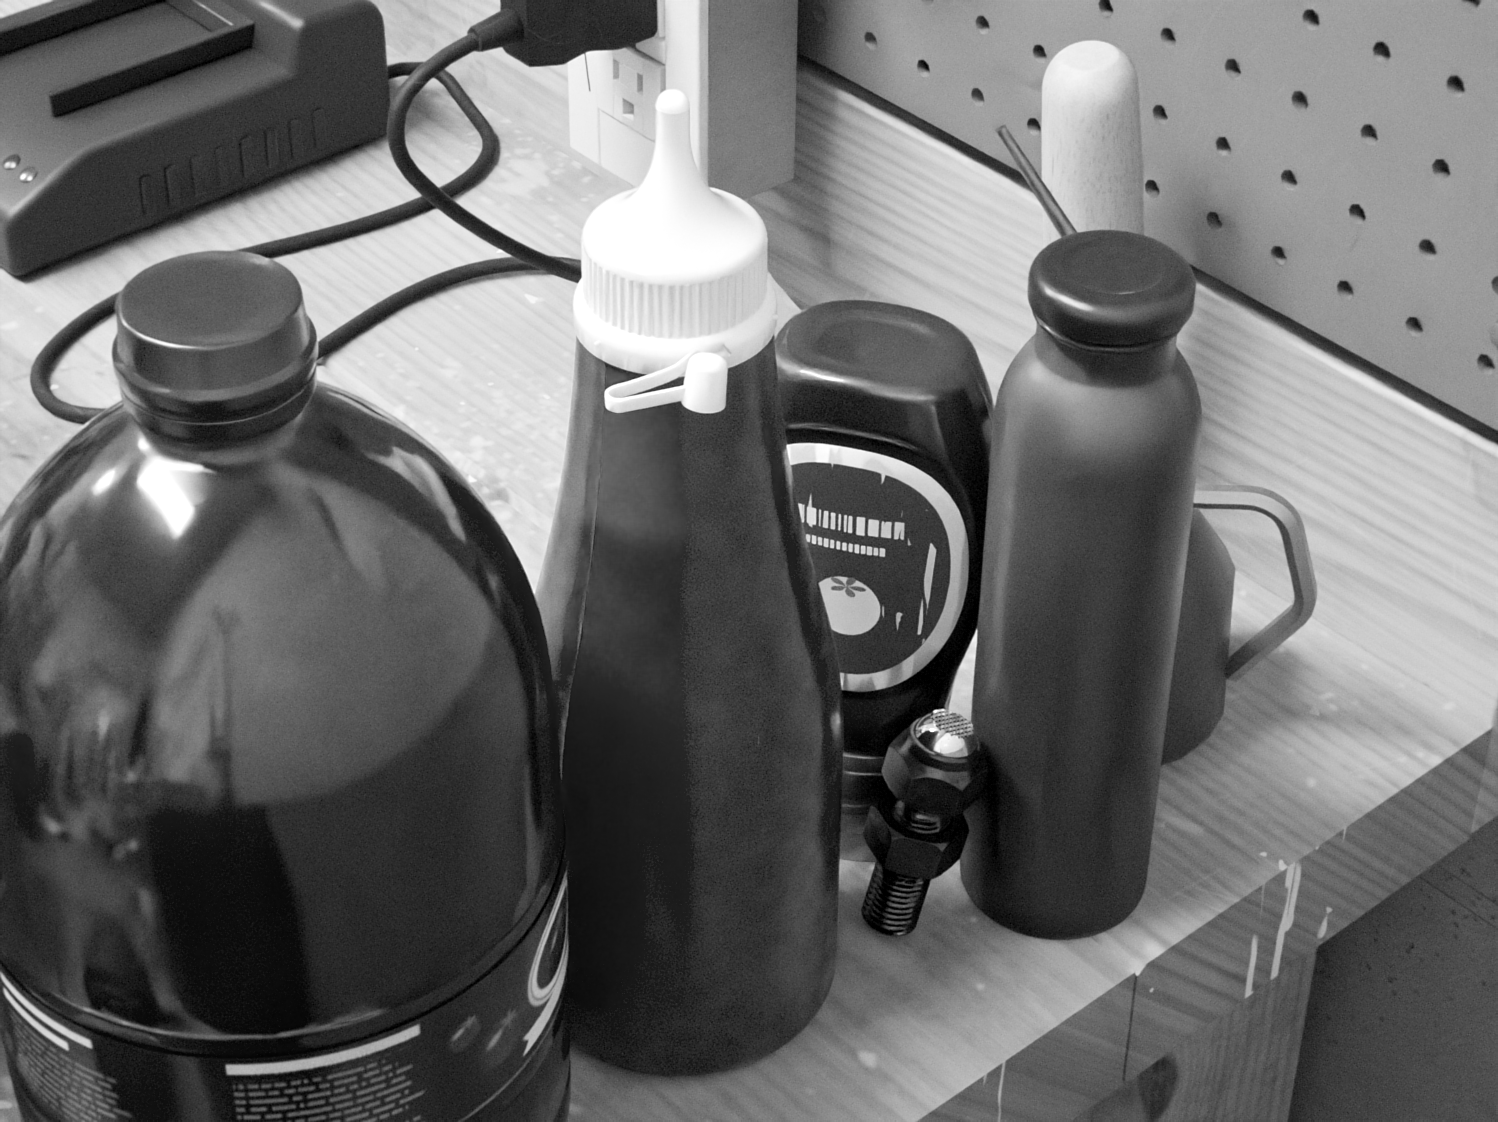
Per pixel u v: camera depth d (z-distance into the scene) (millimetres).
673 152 645
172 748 576
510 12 937
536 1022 662
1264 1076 992
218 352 567
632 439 669
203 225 1111
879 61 981
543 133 1164
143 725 576
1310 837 847
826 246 1050
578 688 704
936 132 989
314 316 1061
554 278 1084
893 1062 776
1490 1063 978
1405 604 896
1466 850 947
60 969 613
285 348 575
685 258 648
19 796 593
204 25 1141
